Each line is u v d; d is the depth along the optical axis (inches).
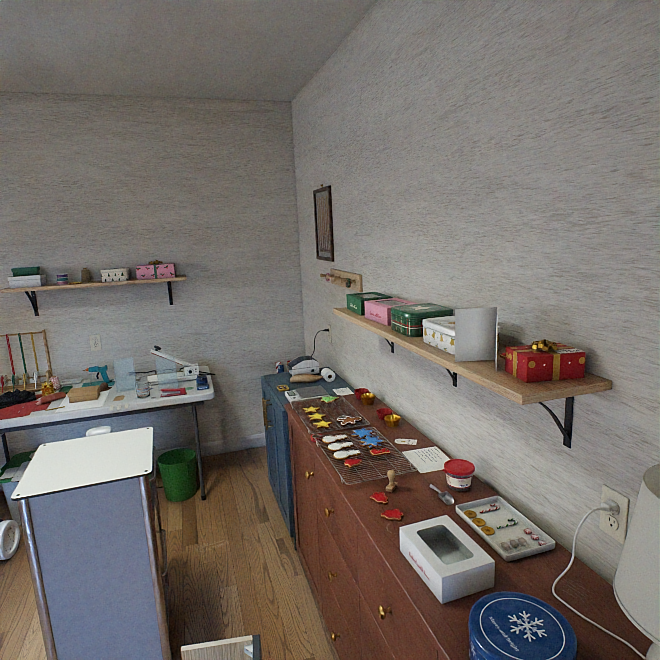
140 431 81.88
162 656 73.28
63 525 65.31
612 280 41.52
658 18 35.46
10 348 125.76
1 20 80.32
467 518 53.53
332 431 79.87
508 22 50.47
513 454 57.03
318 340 136.28
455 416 68.84
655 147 36.67
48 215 125.32
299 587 92.51
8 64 100.22
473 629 36.16
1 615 88.84
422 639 42.73
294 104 135.19
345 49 94.65
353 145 95.76
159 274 128.99
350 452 69.60
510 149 52.16
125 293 134.17
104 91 121.46
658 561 27.74
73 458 72.85
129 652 71.55
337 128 103.61
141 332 137.25
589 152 42.45
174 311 138.93
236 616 86.19
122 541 68.35
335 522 67.37
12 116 119.28
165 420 143.66
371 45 83.07
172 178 132.59
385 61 78.59
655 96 36.27
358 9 82.11
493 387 43.44
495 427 59.91
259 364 149.26
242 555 102.42
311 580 87.90
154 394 117.48
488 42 53.82
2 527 102.91
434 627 40.14
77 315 131.53
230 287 142.48
